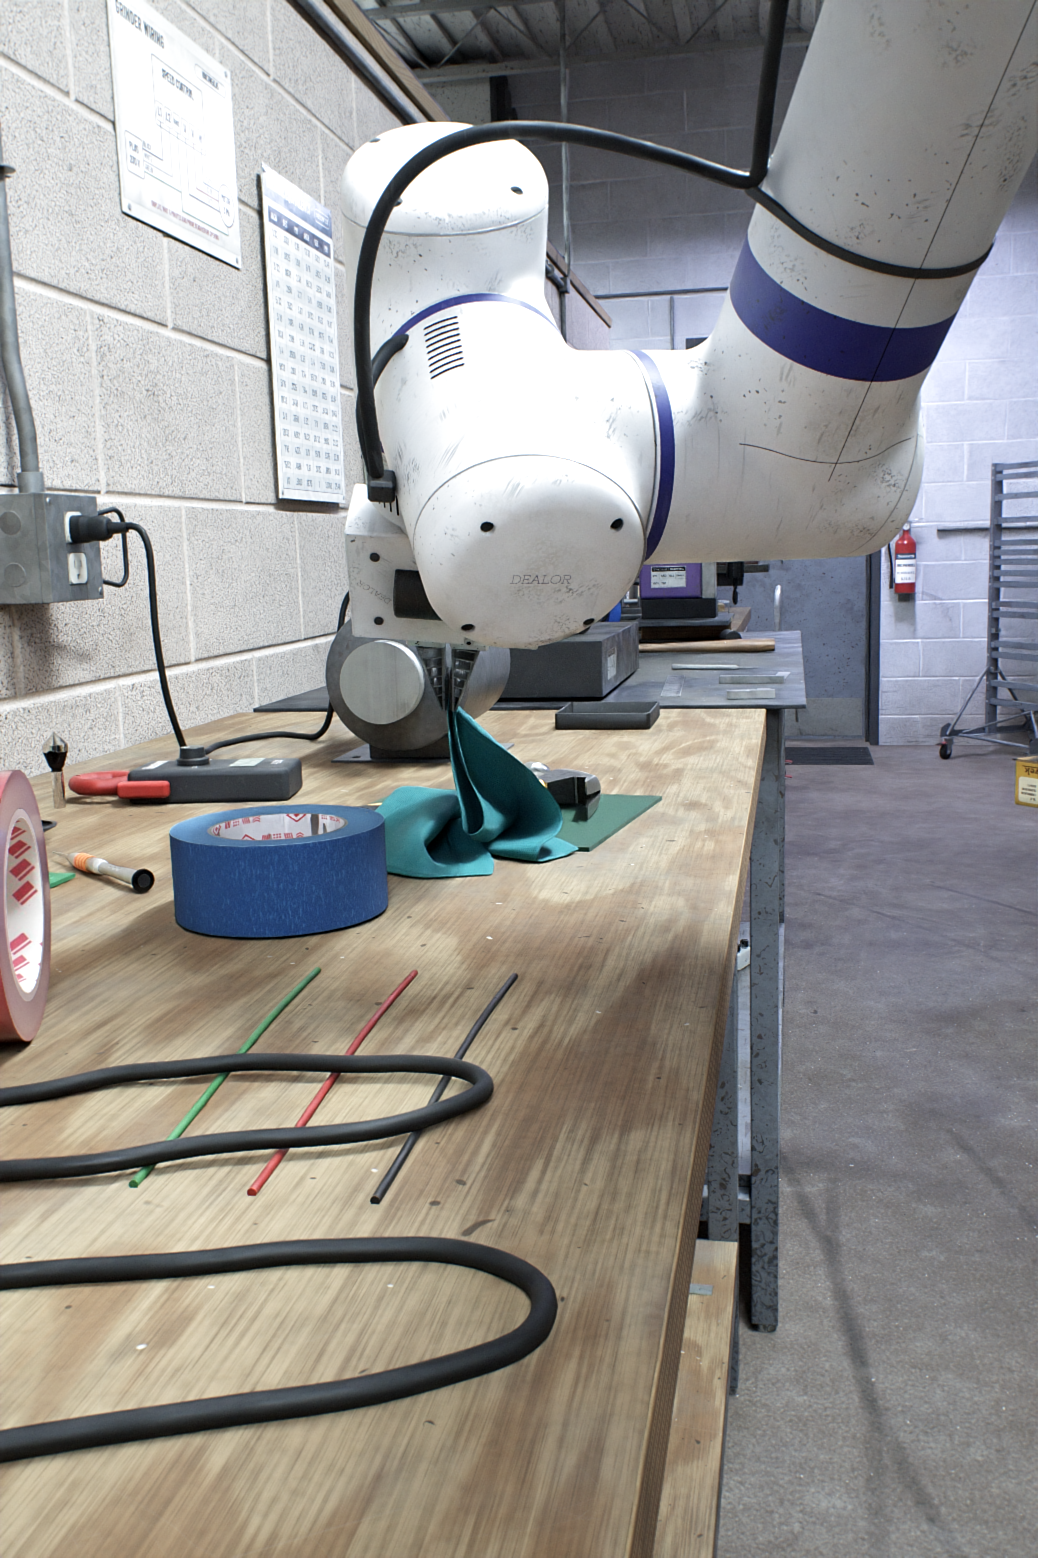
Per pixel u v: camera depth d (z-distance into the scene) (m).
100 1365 0.362
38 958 0.637
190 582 1.753
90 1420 0.329
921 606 7.391
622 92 7.250
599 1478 0.313
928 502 7.297
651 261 7.362
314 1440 0.329
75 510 1.350
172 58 1.690
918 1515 1.598
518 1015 0.625
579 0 6.606
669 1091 0.533
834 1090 2.838
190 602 1.756
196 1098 0.540
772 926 1.875
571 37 7.026
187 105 1.732
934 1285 2.088
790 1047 3.086
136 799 1.191
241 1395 0.337
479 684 1.370
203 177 1.779
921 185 0.528
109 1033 0.617
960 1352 1.915
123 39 1.566
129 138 1.581
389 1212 0.442
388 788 1.237
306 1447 0.327
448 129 0.679
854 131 0.525
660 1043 0.584
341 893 0.769
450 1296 0.391
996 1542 1.552
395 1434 0.330
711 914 0.785
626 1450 0.322
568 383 0.614
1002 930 3.948
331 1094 0.540
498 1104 0.525
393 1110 0.522
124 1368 0.361
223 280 1.852
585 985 0.665
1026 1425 1.754
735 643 2.628
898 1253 2.184
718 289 7.304
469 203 0.637
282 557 2.068
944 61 0.494
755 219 0.591
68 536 1.335
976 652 7.376
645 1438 0.328
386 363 0.636
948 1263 2.150
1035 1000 3.348
